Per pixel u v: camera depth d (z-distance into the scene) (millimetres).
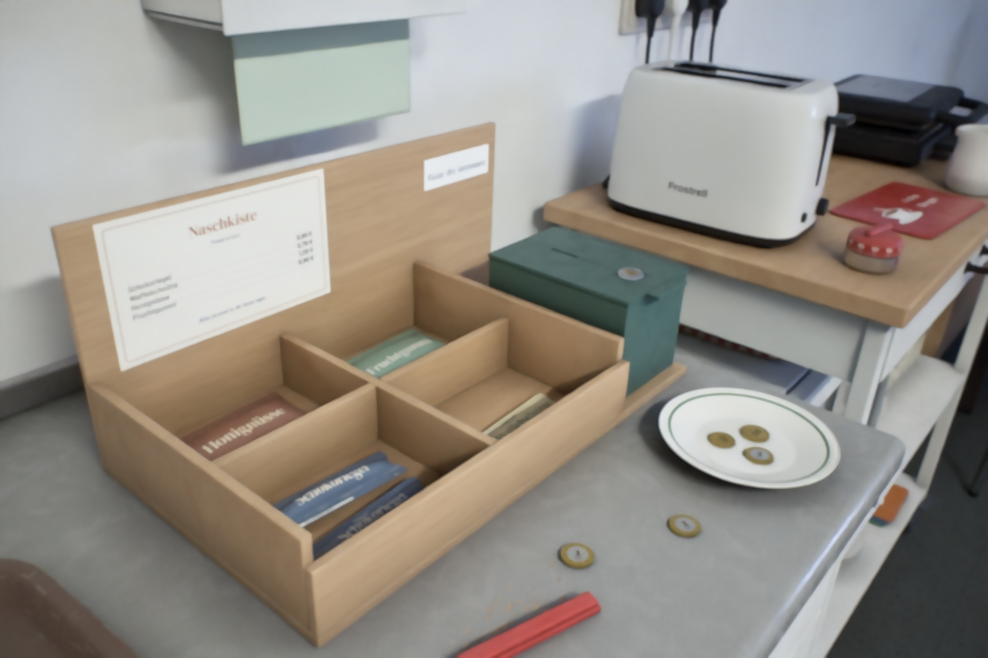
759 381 1131
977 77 3276
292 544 472
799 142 979
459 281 795
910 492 1826
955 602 1720
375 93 817
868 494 656
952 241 1094
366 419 657
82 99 677
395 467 630
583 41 1181
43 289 703
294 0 660
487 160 867
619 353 699
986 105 1456
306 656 491
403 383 678
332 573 483
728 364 1170
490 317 784
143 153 732
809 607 726
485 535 591
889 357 987
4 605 510
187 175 772
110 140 706
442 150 810
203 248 637
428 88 975
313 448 621
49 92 656
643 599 541
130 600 525
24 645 486
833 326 987
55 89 659
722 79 1027
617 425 723
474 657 479
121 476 619
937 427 1781
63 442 672
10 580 509
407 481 616
